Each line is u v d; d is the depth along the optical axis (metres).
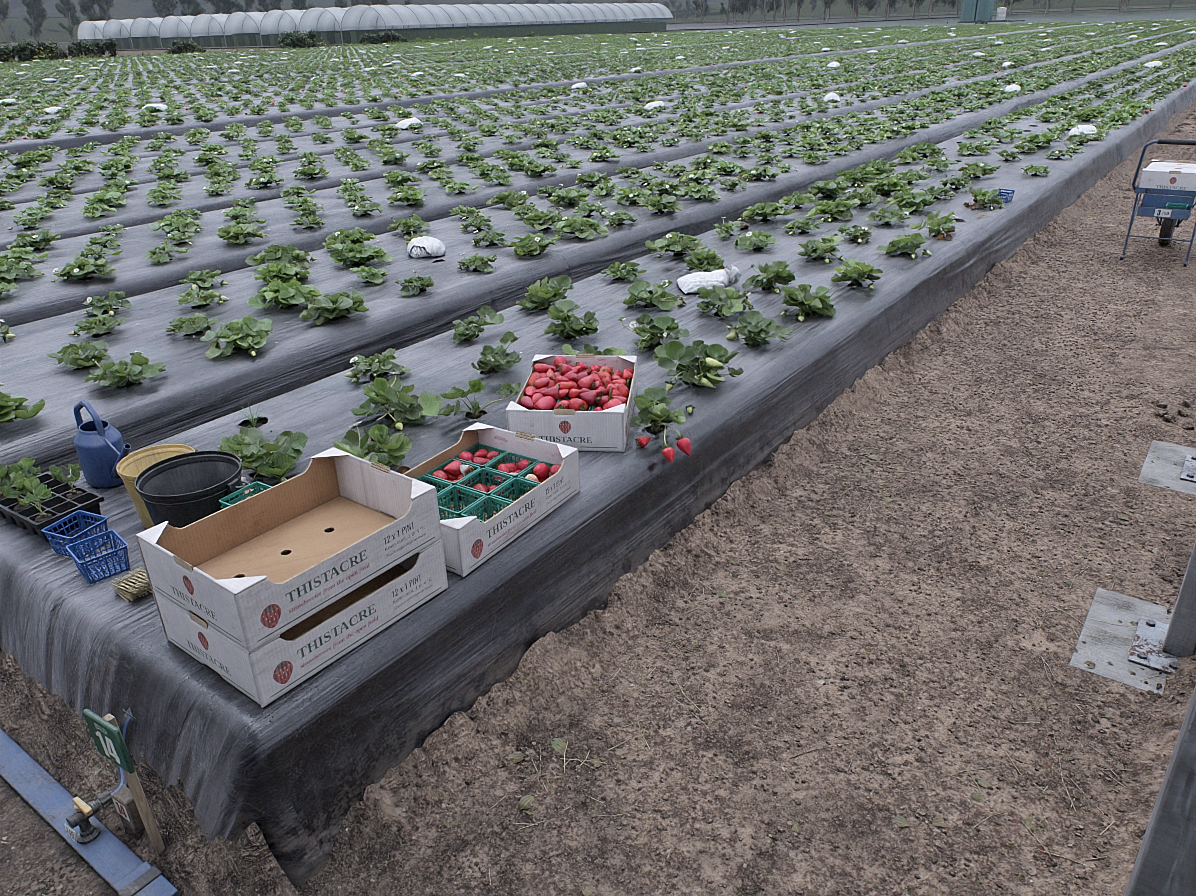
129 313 3.913
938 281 4.294
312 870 1.600
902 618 2.240
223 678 1.658
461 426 2.695
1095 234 5.954
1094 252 5.511
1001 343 4.074
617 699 2.003
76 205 6.520
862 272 3.941
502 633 1.988
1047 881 1.553
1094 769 1.783
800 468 2.965
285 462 2.407
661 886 1.569
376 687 1.729
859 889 1.550
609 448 2.486
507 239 5.030
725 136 9.160
